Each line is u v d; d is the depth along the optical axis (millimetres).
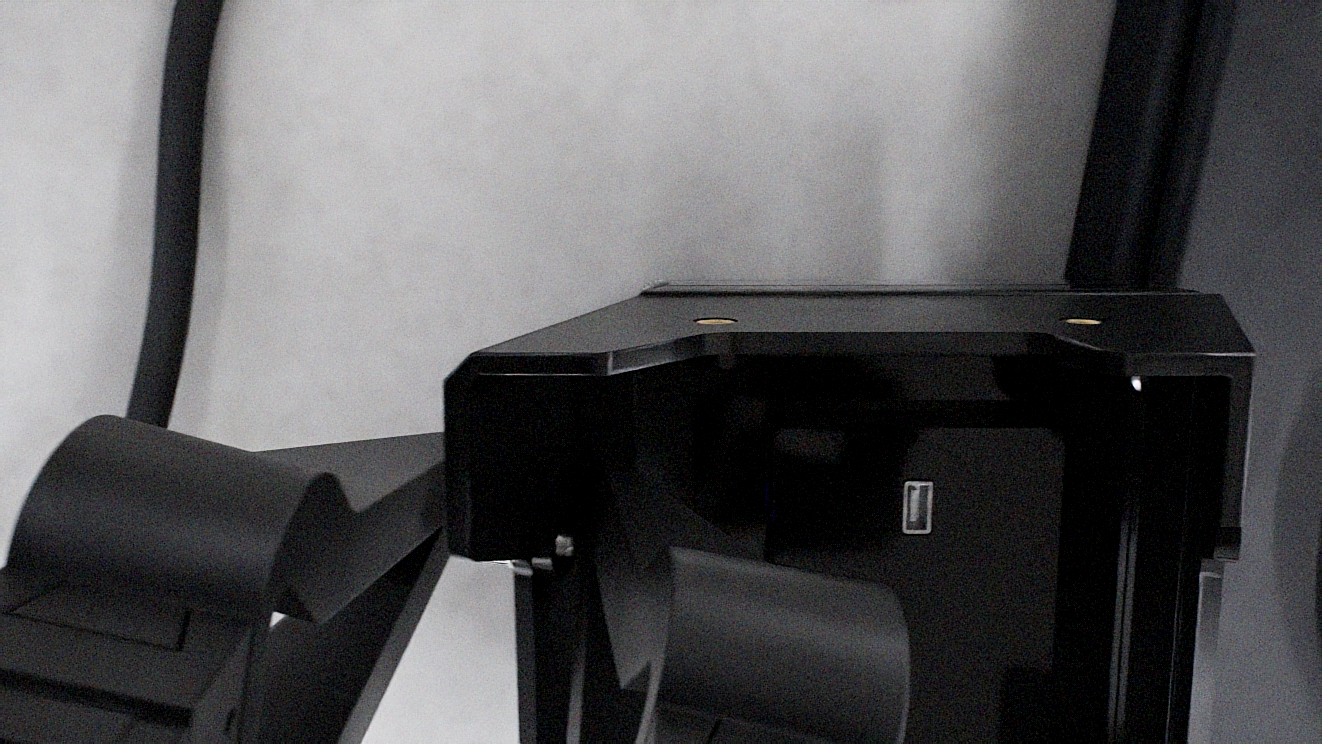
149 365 175
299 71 180
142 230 180
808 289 182
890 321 155
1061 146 223
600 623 146
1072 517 189
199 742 86
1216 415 146
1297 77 199
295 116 182
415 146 188
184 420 190
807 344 148
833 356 182
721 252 209
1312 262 211
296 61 180
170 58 170
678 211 204
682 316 160
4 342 179
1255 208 204
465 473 137
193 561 93
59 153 174
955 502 180
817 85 205
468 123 190
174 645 88
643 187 201
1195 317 158
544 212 197
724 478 190
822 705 95
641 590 111
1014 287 186
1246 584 227
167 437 100
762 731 94
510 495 148
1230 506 136
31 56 169
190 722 82
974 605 183
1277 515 225
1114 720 195
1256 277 208
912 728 187
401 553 135
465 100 189
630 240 203
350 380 196
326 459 131
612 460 165
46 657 84
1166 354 133
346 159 186
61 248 177
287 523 95
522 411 149
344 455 135
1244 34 193
